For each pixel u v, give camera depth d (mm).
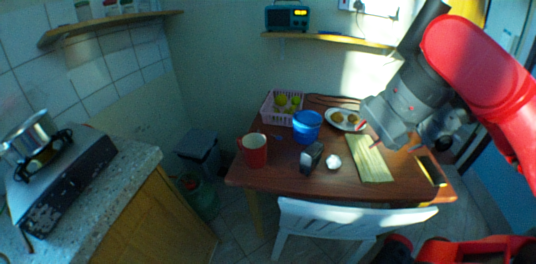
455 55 98
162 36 888
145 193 363
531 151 51
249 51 920
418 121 193
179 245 496
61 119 383
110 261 219
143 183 358
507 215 499
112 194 252
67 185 192
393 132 239
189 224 569
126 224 289
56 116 360
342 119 700
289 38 834
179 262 482
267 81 1018
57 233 146
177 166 1242
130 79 727
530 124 51
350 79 900
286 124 695
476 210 810
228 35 878
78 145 263
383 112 247
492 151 781
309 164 449
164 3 785
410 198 387
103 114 597
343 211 319
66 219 176
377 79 857
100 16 455
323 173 496
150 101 911
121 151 361
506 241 146
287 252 868
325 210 330
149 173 351
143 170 331
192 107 1268
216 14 808
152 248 363
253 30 839
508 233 435
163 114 1045
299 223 491
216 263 796
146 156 352
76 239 155
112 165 317
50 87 321
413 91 169
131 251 287
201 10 801
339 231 484
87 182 248
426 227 851
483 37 67
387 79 840
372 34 718
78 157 236
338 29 750
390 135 247
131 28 648
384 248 717
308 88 993
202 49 956
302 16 650
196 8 795
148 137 924
